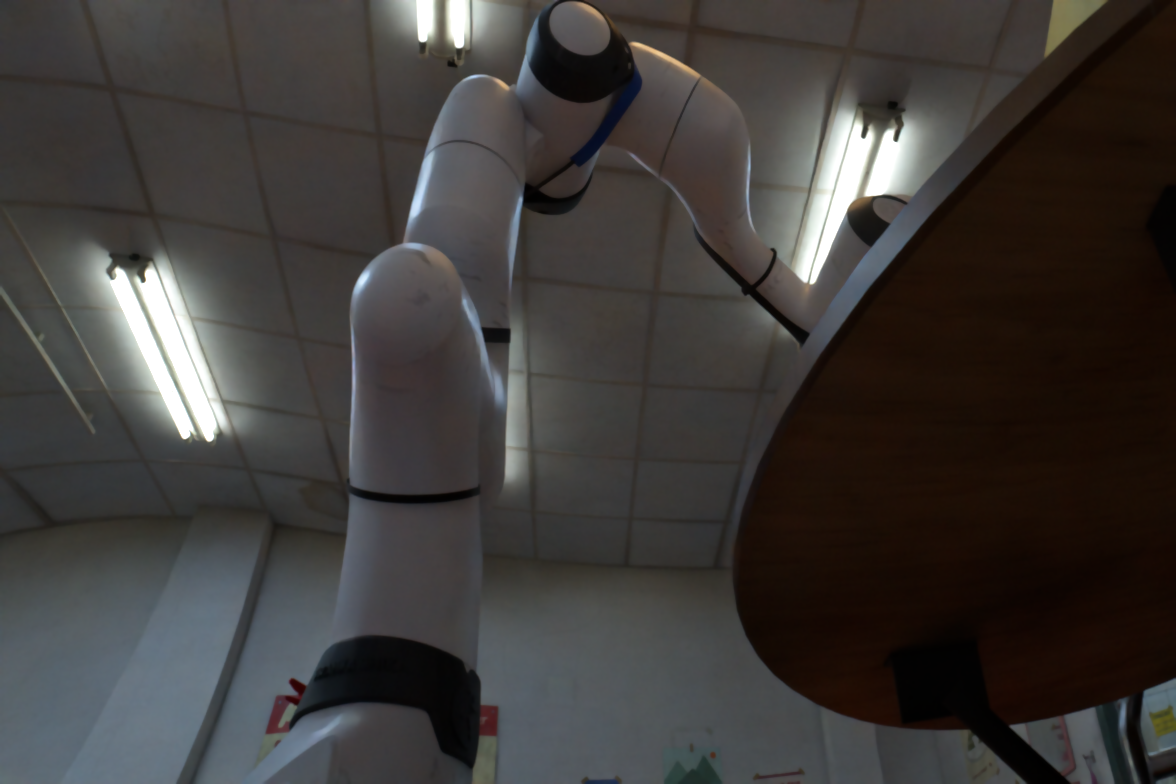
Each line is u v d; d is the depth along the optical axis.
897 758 4.549
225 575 3.785
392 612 0.463
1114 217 0.377
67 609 3.613
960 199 0.350
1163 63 0.334
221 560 3.823
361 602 0.463
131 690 3.390
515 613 4.447
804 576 0.510
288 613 3.899
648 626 4.693
